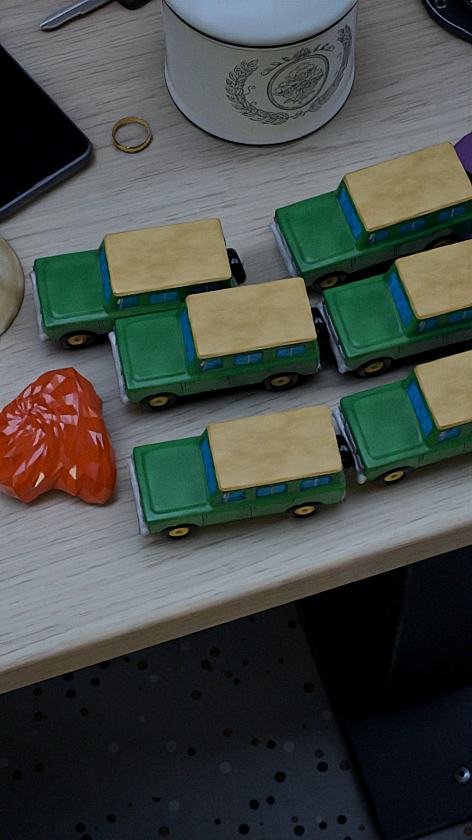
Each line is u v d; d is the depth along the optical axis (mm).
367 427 971
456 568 1631
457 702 1917
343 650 1941
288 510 969
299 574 970
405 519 981
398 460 964
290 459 946
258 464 944
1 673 951
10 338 1027
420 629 1734
